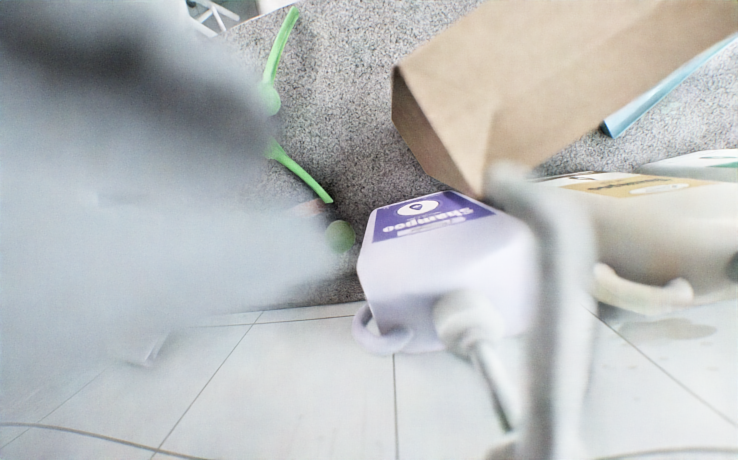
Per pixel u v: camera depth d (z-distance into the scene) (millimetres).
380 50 286
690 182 173
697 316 184
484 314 121
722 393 127
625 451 118
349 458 159
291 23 276
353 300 365
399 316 167
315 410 204
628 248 156
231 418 206
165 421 208
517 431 73
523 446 58
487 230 166
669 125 281
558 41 113
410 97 132
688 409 125
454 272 144
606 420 138
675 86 245
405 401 196
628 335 195
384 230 233
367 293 169
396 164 343
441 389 200
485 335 115
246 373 263
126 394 248
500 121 130
